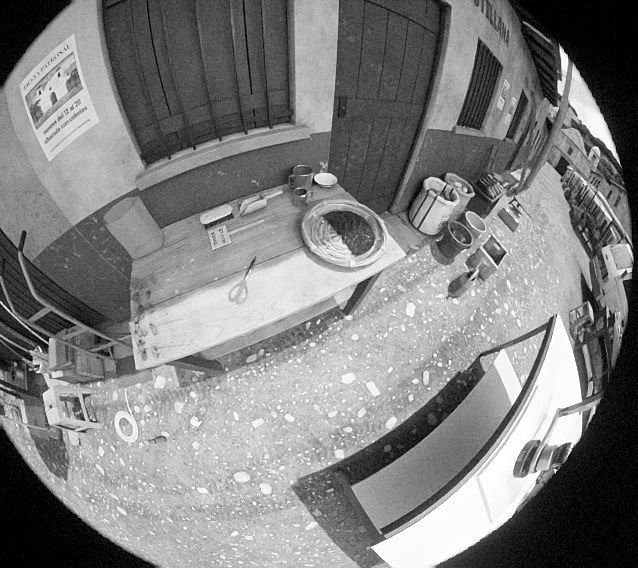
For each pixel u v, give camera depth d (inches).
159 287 25.71
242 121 28.15
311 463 29.99
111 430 27.34
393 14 16.76
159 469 24.20
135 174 24.55
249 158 33.19
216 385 41.22
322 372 43.41
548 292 47.19
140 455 25.40
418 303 52.59
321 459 30.55
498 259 57.76
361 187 57.23
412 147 50.94
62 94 7.52
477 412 24.98
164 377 40.73
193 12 10.90
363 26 19.50
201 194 34.15
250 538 13.41
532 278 53.44
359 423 35.40
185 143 27.66
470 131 48.62
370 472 27.05
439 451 21.94
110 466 18.67
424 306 51.94
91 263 29.89
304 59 21.91
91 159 17.96
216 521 16.44
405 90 34.19
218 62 19.58
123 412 32.08
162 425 32.75
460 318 48.33
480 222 61.00
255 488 25.27
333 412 37.39
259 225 32.27
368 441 32.28
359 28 19.89
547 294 46.80
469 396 28.09
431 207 58.91
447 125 44.99
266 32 17.87
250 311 23.96
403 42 22.93
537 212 87.52
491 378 29.01
